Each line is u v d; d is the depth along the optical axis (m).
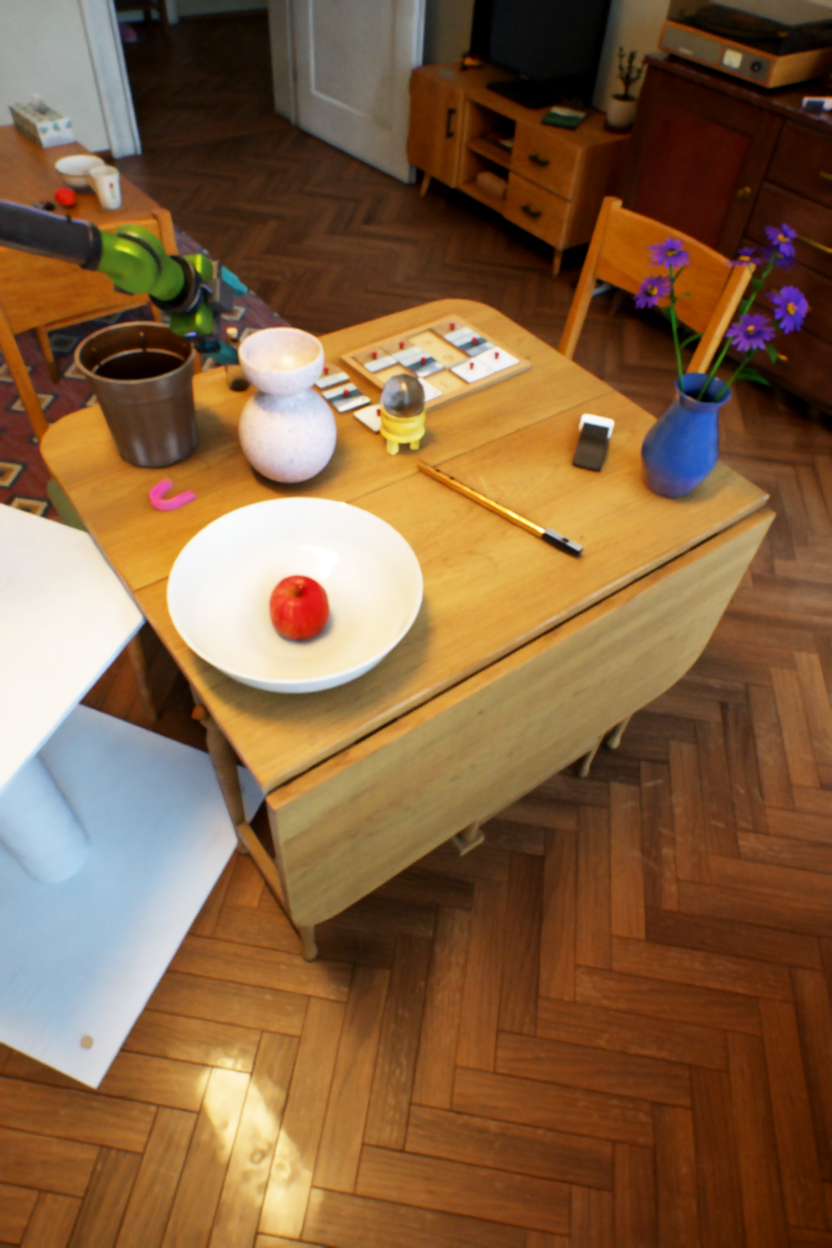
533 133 2.991
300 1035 1.370
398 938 1.489
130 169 3.771
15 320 1.436
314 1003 1.406
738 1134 1.314
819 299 2.365
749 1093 1.355
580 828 1.661
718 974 1.482
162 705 1.797
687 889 1.588
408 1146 1.274
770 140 2.287
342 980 1.434
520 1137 1.292
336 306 3.036
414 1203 1.226
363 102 3.823
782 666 1.988
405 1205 1.224
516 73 3.176
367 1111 1.313
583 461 1.240
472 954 1.478
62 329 2.797
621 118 2.937
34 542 1.159
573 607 1.052
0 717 0.962
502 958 1.477
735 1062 1.385
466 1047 1.375
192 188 3.672
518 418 1.327
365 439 1.263
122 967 1.413
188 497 1.135
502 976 1.456
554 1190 1.248
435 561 1.091
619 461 1.266
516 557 1.106
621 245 1.667
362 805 0.992
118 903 1.486
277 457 1.100
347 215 3.583
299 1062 1.343
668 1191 1.257
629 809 1.698
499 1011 1.416
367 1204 1.222
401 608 0.976
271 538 1.043
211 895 1.520
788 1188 1.269
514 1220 1.220
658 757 1.788
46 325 2.480
